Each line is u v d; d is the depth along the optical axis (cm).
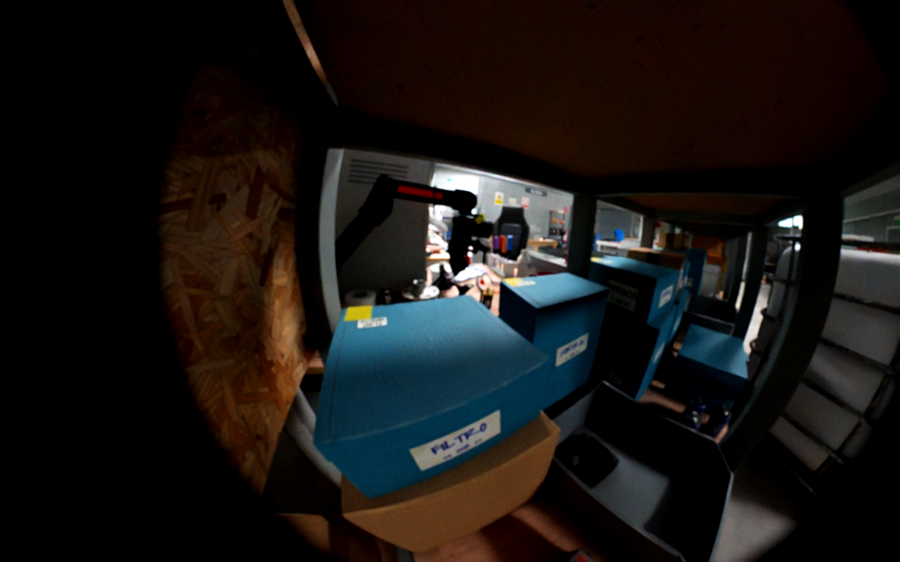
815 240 10.4
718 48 5.8
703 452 14.6
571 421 29.3
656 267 46.9
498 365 15.2
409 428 7.2
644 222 80.5
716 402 28.7
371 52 7.8
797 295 12.0
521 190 486.4
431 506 5.6
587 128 20.7
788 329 12.1
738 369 28.6
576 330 31.1
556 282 37.7
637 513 10.6
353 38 5.9
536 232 320.8
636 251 62.2
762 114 8.7
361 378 9.0
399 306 21.9
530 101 16.5
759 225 42.4
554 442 15.3
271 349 5.3
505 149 30.5
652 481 16.2
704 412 30.1
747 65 5.7
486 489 9.4
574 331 30.7
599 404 34.4
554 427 15.9
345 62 7.6
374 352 12.3
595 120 18.7
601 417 33.2
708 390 31.7
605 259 54.5
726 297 109.0
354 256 42.3
